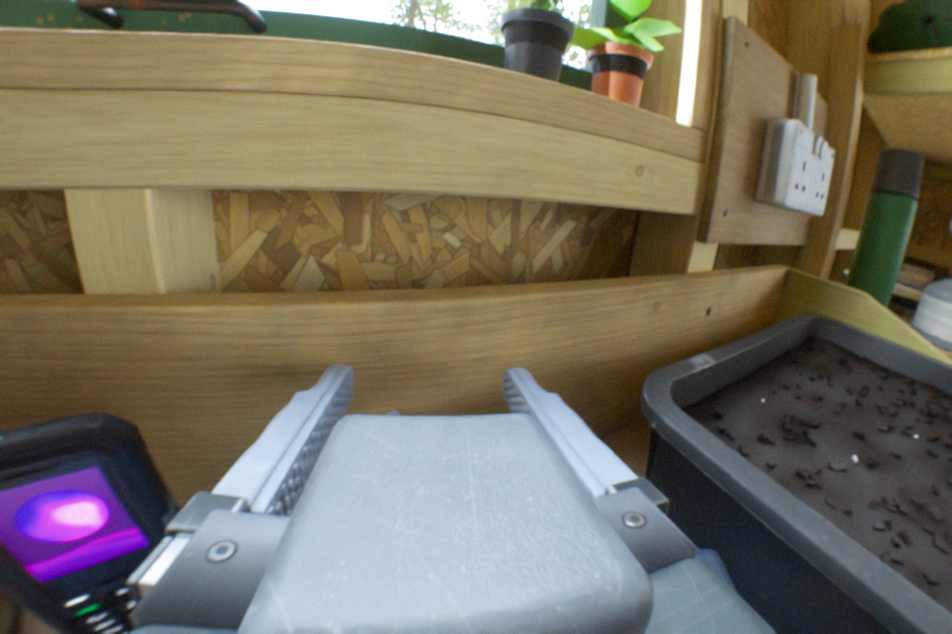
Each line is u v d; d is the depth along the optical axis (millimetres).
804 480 119
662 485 155
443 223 254
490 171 182
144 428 108
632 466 234
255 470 57
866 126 661
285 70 124
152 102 98
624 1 201
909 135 501
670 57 256
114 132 92
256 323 128
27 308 75
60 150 81
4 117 66
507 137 180
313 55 127
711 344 310
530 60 187
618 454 247
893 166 330
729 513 115
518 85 176
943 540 72
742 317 330
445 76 158
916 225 759
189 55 101
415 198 239
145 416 108
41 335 79
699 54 231
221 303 122
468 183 178
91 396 93
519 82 176
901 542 77
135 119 96
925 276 564
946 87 241
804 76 273
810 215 382
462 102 166
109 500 62
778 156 263
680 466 144
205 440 125
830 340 282
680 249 292
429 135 162
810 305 333
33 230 116
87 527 57
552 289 204
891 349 225
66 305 85
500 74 170
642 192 235
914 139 511
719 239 278
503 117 178
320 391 105
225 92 114
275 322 132
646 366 265
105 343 94
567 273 319
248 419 135
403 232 242
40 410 81
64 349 85
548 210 291
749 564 102
